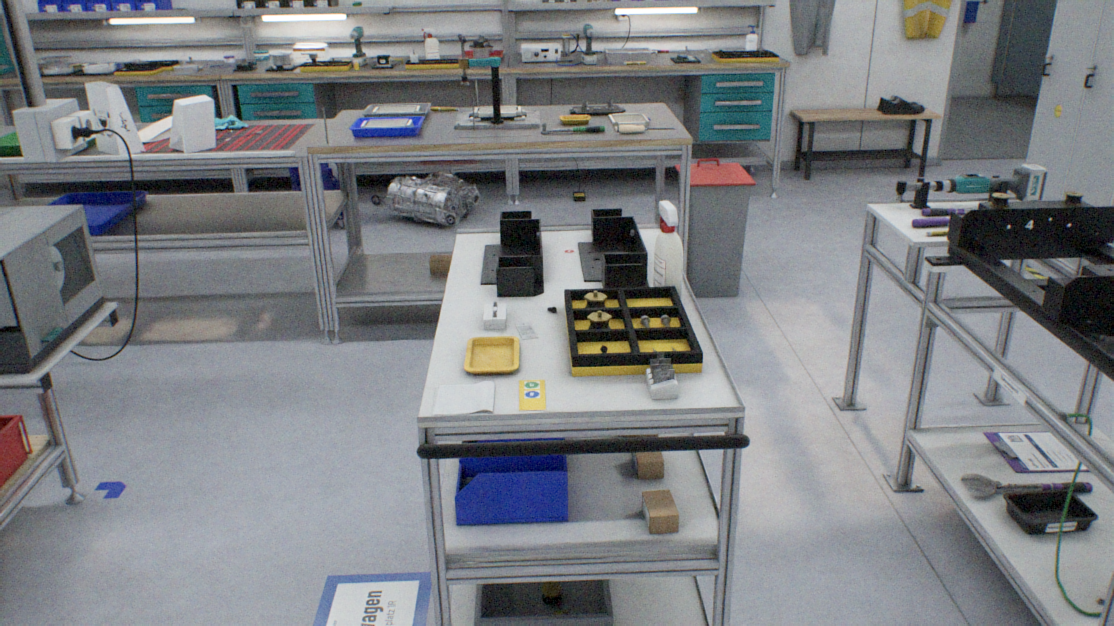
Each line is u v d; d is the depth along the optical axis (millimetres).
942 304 2710
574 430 1662
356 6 6010
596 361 1778
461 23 6313
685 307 2106
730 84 5788
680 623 2082
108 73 5668
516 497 1873
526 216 2585
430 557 1756
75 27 6227
